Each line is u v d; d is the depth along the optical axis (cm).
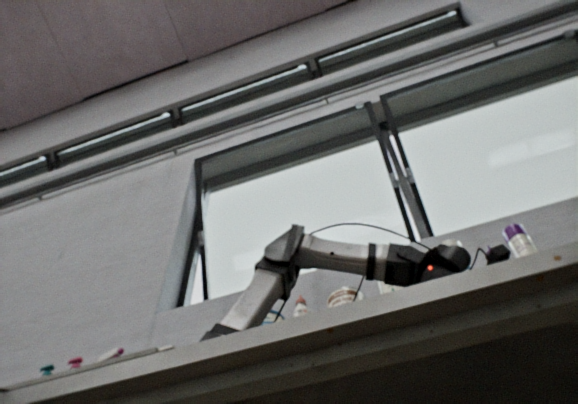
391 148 245.5
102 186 296.8
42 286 232.6
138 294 202.8
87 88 451.7
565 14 265.6
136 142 333.0
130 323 190.3
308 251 107.2
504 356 64.1
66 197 302.3
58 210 291.8
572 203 161.1
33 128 444.1
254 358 63.5
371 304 61.1
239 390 63.0
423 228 194.1
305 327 61.8
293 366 61.7
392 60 281.3
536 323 57.2
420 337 58.7
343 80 283.4
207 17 423.3
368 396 68.2
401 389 67.5
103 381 66.4
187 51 434.7
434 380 66.6
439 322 59.4
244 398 63.9
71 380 68.6
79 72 446.7
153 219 245.8
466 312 59.2
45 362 189.3
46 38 437.2
